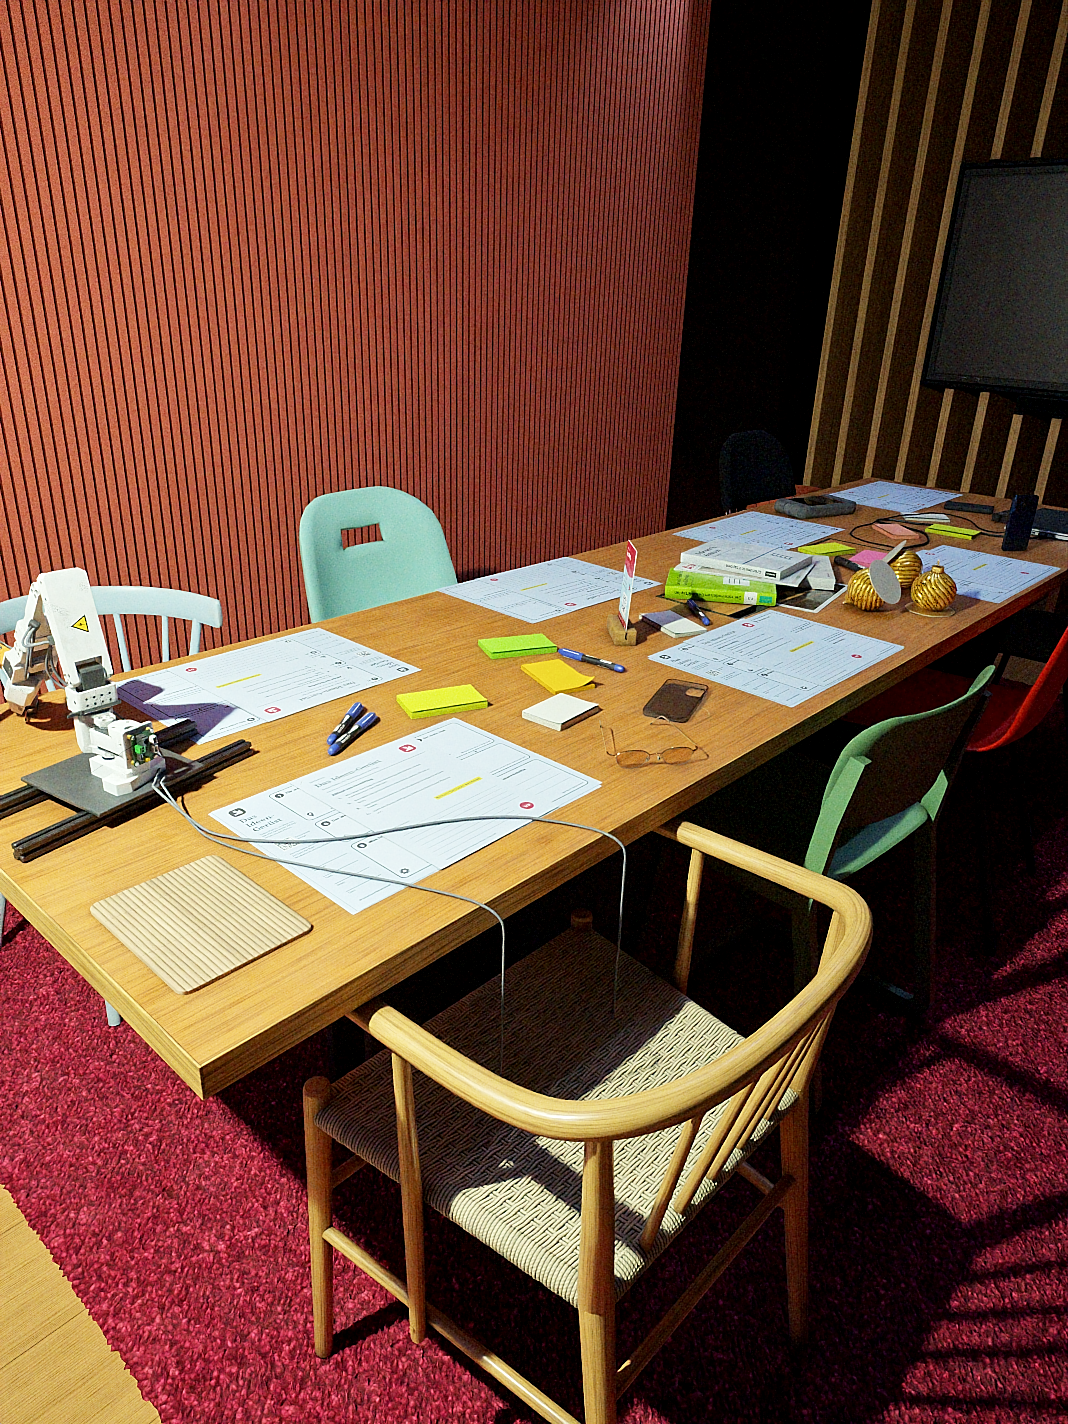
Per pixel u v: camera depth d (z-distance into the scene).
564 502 3.912
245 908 1.060
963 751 1.803
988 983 2.133
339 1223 1.551
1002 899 2.422
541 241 3.418
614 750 1.450
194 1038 0.888
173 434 2.656
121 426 2.548
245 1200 1.584
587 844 1.210
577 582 2.226
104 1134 1.696
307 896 1.091
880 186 4.438
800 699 1.646
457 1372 1.347
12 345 2.317
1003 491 4.432
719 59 3.816
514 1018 1.342
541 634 1.873
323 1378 1.338
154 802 1.269
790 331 4.761
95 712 1.270
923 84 4.397
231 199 2.586
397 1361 1.361
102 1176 1.614
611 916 1.630
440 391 3.285
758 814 1.852
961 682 2.478
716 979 2.111
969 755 3.163
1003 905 2.403
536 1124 0.854
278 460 2.913
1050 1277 1.508
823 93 4.382
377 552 2.601
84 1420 1.297
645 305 3.921
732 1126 0.978
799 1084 1.232
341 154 2.776
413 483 3.324
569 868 1.196
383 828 1.224
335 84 2.707
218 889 1.091
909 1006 2.014
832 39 4.313
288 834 1.206
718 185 4.036
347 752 1.416
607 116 3.474
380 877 1.127
